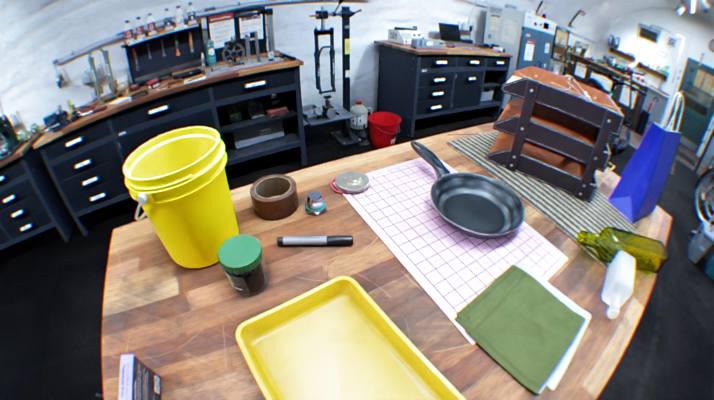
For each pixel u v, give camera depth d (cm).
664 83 363.1
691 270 119.1
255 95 184.5
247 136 212.6
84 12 122.2
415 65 234.5
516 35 271.4
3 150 110.4
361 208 60.3
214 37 194.0
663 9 287.1
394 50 251.7
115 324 36.0
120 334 34.7
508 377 31.3
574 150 57.9
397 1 254.1
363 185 64.0
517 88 60.5
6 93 114.0
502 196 60.0
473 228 54.5
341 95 299.9
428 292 43.8
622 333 31.9
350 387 32.2
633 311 34.6
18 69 111.1
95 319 113.7
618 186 57.5
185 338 36.4
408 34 248.7
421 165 73.7
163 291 42.8
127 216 184.8
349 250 51.6
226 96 175.1
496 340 35.2
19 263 131.9
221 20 187.1
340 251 51.4
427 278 46.0
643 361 83.5
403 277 46.6
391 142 254.2
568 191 63.5
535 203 60.8
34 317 101.5
